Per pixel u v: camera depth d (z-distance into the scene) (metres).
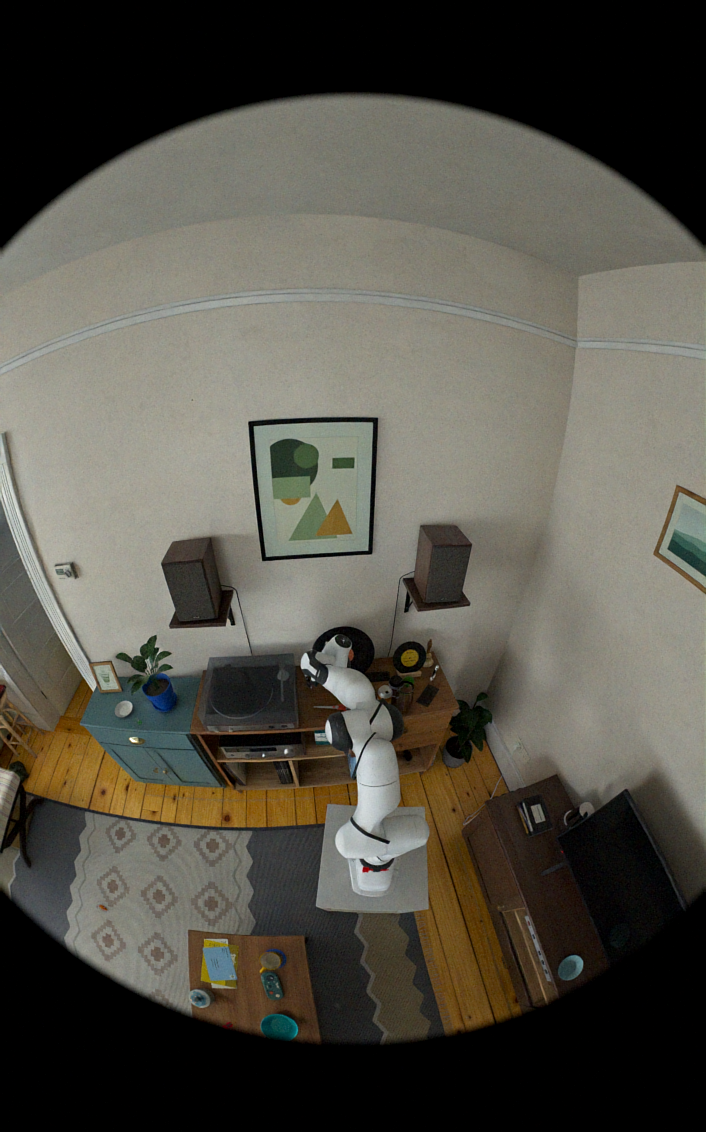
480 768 1.877
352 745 0.776
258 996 0.493
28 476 0.940
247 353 0.933
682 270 0.397
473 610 1.687
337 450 1.155
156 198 0.418
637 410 0.823
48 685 1.816
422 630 1.698
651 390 0.735
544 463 1.305
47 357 0.733
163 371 0.901
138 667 1.280
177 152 0.258
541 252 0.754
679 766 0.642
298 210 0.657
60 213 0.283
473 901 1.116
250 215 0.651
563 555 1.362
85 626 1.364
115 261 0.625
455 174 0.418
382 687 1.400
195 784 1.606
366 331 0.953
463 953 0.850
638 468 0.880
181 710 1.413
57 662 1.988
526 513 1.428
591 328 0.905
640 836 0.553
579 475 1.199
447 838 1.479
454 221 0.684
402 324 0.952
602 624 1.124
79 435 0.931
